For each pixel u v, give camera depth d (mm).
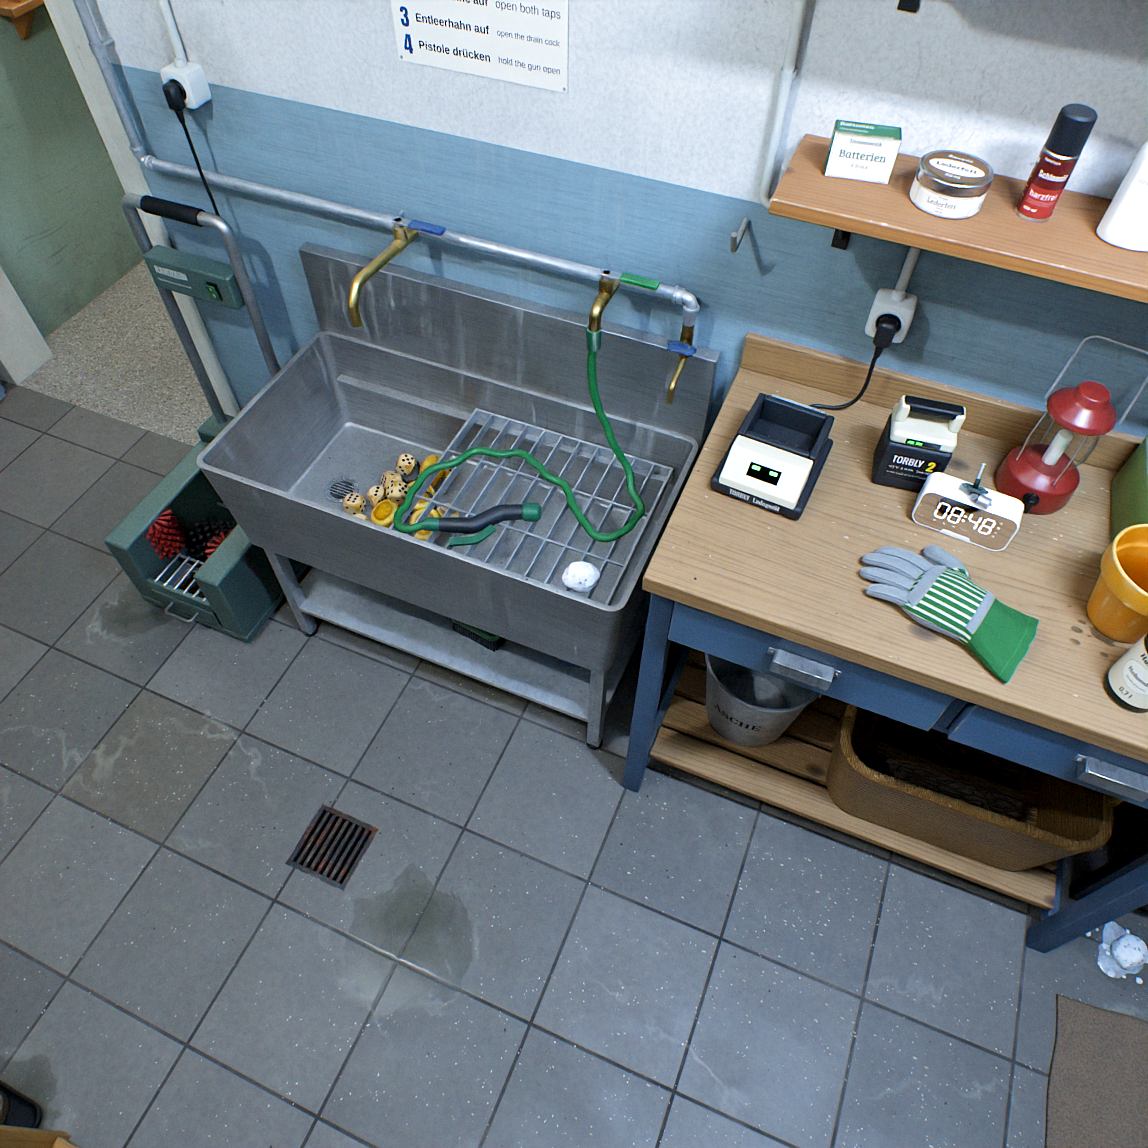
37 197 2664
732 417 1427
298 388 1828
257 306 1776
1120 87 990
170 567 2134
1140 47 953
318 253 1688
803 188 1080
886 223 1033
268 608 2145
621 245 1434
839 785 1691
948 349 1339
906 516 1298
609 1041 1605
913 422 1258
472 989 1657
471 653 1968
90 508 2398
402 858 1811
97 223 2904
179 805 1874
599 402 1548
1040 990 1665
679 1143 1506
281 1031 1606
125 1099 1531
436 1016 1627
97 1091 1538
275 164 1597
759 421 1379
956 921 1745
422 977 1669
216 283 1723
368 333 1806
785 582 1219
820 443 1286
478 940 1713
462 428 1785
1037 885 1674
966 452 1385
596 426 1731
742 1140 1509
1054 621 1183
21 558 2286
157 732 1981
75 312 2939
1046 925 1654
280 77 1445
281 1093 1543
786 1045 1604
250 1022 1614
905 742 1816
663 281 1456
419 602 1703
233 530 2002
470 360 1745
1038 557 1253
